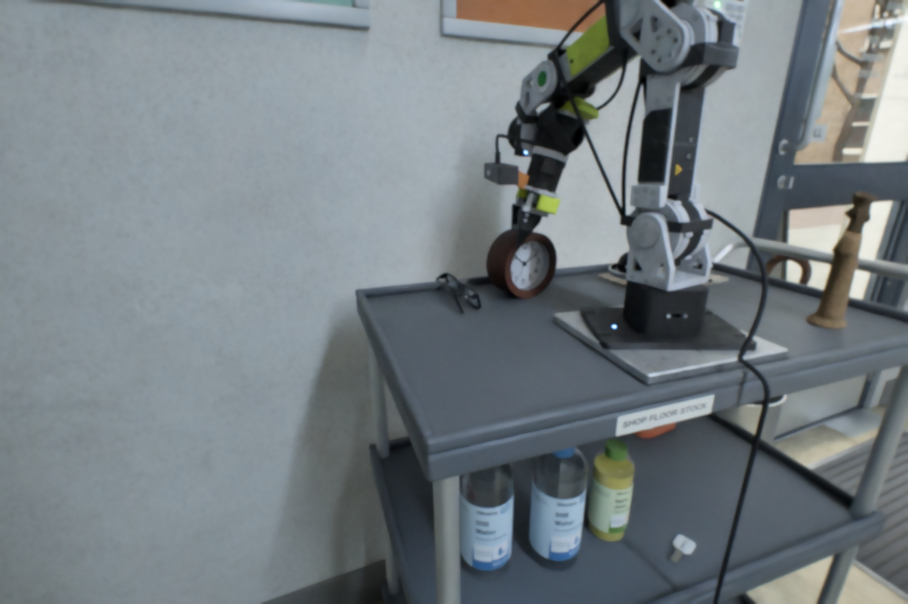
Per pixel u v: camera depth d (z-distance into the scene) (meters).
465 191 0.930
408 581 0.595
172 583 0.937
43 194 0.666
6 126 0.628
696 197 0.542
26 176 0.653
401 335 0.608
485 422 0.411
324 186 0.818
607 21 0.524
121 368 0.777
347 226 0.856
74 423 0.774
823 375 0.516
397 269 0.923
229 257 0.792
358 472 1.036
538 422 0.394
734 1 1.019
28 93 0.627
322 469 0.996
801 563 0.646
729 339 0.531
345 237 0.861
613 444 0.646
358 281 0.898
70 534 0.827
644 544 0.664
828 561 1.270
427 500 0.752
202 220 0.758
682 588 0.596
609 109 1.007
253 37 0.709
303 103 0.765
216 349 0.830
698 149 0.525
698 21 0.449
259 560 1.003
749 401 0.485
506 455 0.393
